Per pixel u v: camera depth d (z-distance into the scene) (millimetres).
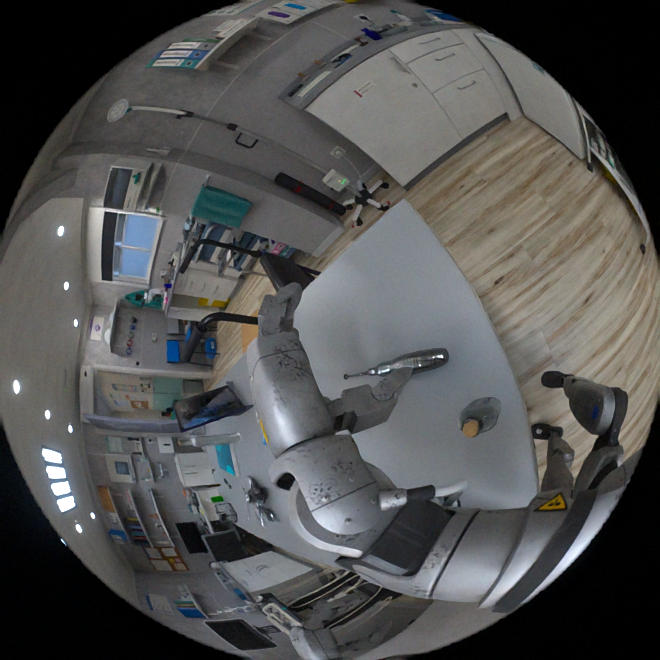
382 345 343
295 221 1434
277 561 1531
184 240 2051
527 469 157
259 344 148
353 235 1562
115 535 752
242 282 2843
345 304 404
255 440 595
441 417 263
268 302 195
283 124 956
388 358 333
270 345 148
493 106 529
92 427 1611
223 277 2589
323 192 1525
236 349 2785
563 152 365
